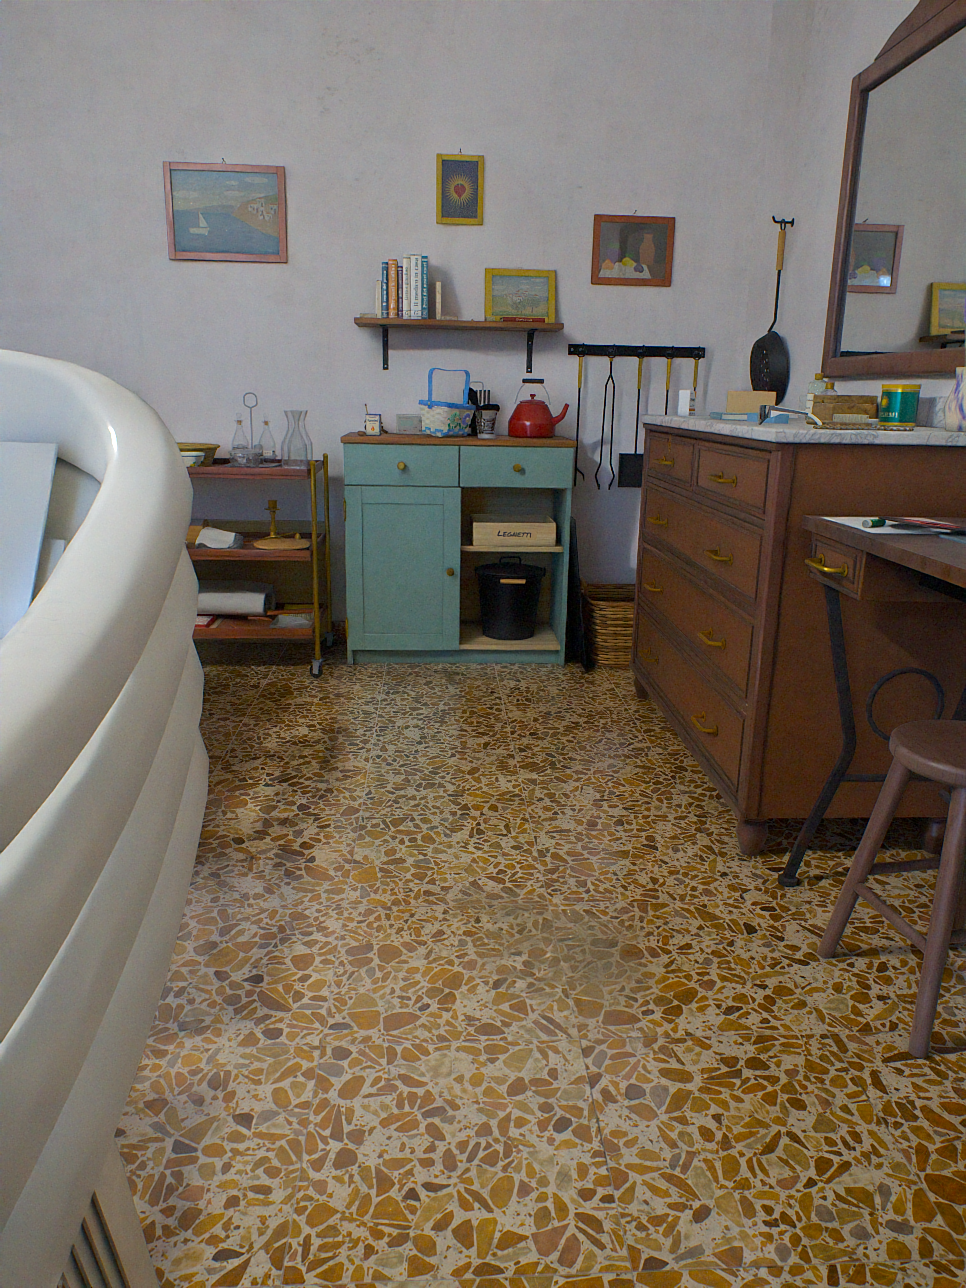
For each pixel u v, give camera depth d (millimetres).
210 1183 1181
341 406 3523
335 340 3461
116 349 3421
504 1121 1292
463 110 3291
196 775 641
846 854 2074
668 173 3386
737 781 2044
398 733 2745
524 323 3297
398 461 3223
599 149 3351
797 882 1949
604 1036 1468
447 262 3416
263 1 3167
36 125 3219
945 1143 1271
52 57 3170
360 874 1942
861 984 1613
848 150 2590
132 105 3222
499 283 3424
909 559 1397
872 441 1802
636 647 3059
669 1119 1302
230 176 3288
